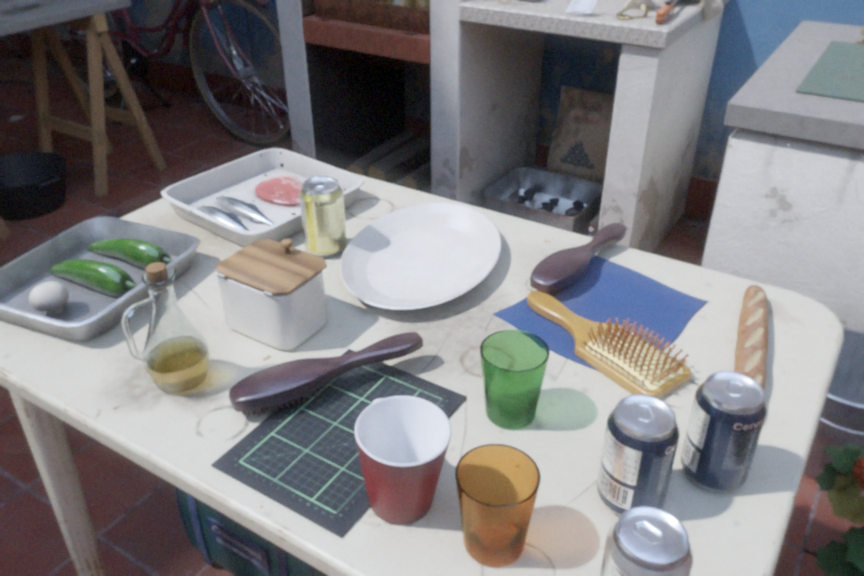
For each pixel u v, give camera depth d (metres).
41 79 2.997
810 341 0.988
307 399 0.896
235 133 3.440
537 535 0.731
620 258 1.171
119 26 3.547
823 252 1.770
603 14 2.089
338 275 1.137
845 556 1.170
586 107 2.714
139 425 0.866
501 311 1.051
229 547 1.417
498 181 2.727
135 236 1.204
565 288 1.099
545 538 0.728
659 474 0.705
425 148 3.035
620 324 1.023
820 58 1.961
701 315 1.040
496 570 0.698
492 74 2.535
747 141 1.749
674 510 0.755
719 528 0.736
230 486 0.787
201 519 1.438
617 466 0.712
